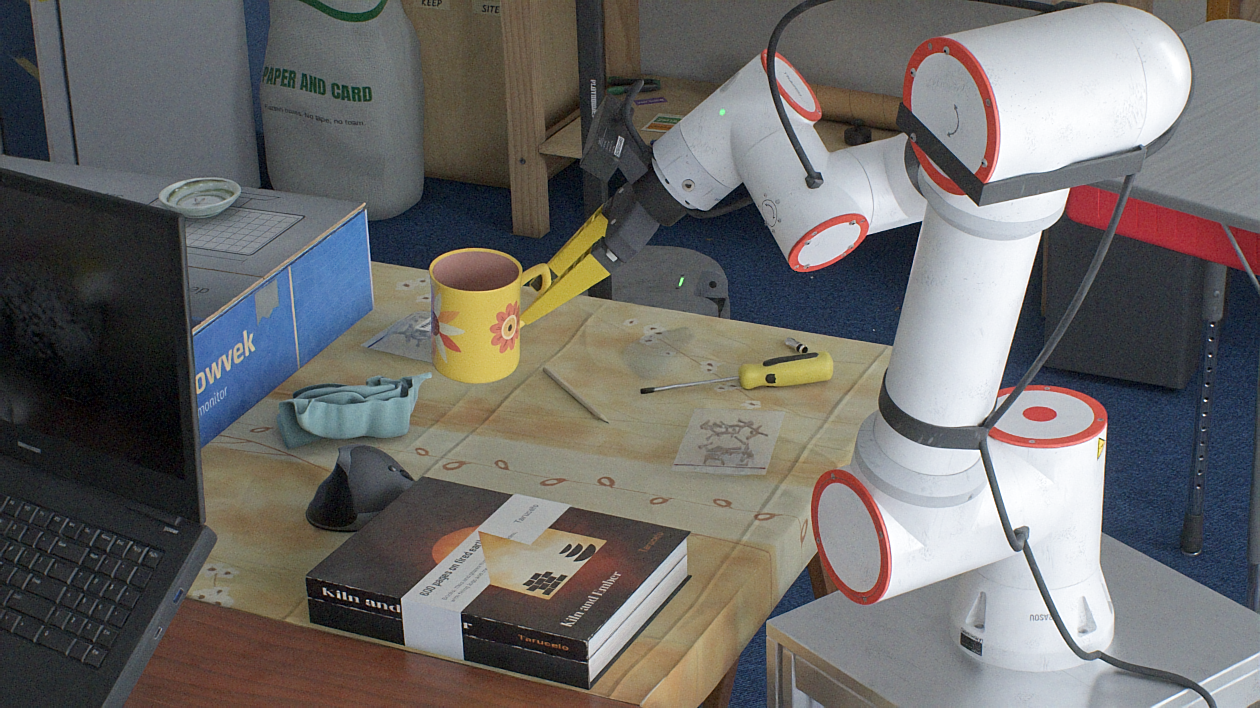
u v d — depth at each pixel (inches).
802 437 105.06
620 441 105.34
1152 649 87.46
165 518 82.99
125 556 83.20
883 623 89.73
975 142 71.58
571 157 219.68
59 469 85.65
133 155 208.29
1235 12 196.59
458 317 91.89
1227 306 183.14
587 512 95.61
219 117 211.10
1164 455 166.43
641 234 90.27
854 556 83.10
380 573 91.88
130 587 82.41
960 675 86.41
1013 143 71.04
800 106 88.19
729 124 88.52
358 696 87.31
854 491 82.12
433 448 105.29
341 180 207.75
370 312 118.29
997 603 86.48
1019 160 71.59
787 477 101.79
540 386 110.41
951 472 80.56
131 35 204.50
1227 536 156.22
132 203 79.41
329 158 207.03
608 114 90.94
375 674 88.59
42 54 201.13
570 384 110.50
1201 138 123.03
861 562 82.79
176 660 89.78
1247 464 164.84
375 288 120.82
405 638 90.80
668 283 179.08
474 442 105.67
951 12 204.70
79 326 82.67
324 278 113.76
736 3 212.92
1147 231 123.07
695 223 206.24
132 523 83.73
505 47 198.52
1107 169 73.69
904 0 206.10
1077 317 174.96
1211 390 148.83
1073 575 85.93
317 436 105.71
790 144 87.38
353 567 92.35
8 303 84.47
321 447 105.68
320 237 112.94
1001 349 77.82
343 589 91.24
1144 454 166.66
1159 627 88.77
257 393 109.56
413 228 207.25
